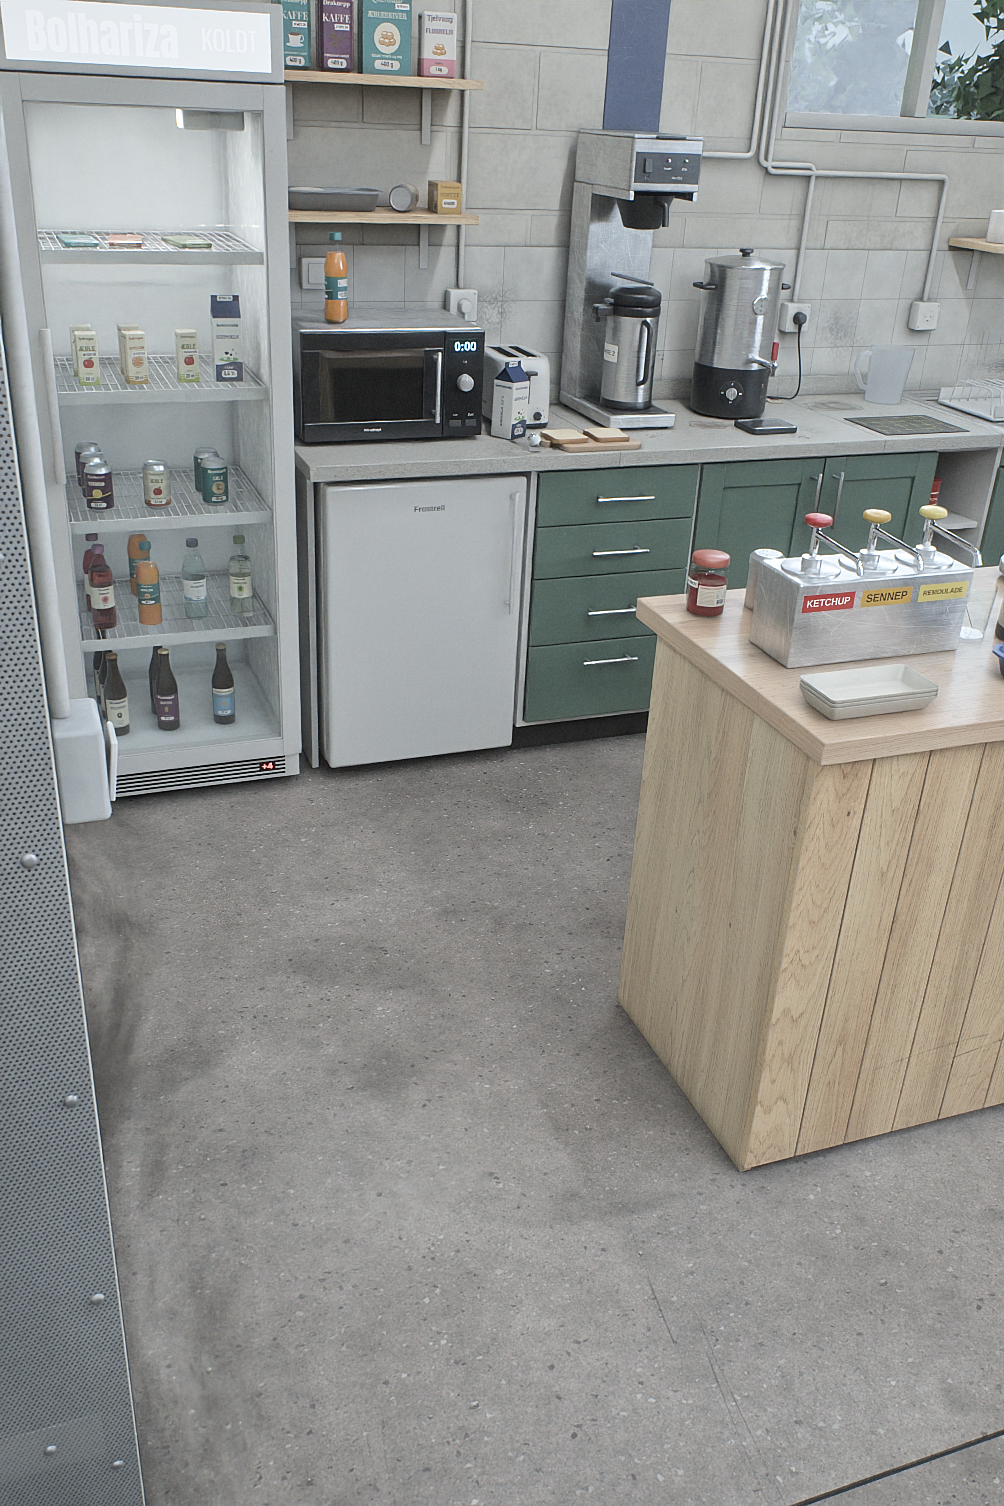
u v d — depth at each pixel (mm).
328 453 3326
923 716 2031
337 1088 2540
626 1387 1977
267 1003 2765
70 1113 1035
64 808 1137
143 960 2880
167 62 2726
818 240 4085
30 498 1039
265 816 3471
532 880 3246
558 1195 2317
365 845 3361
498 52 3513
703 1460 1876
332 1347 2017
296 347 3316
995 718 2036
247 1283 2117
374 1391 1952
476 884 3218
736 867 2265
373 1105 2502
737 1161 2393
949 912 2234
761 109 3835
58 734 1107
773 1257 2214
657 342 4041
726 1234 2254
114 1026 2674
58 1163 1052
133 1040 2639
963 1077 2459
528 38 3524
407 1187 2318
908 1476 1868
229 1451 1856
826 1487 1848
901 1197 2350
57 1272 1103
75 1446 1202
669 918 2538
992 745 2089
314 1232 2218
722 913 2333
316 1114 2473
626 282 3759
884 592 2175
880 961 2229
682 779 2416
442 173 3603
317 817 3478
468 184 3640
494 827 3473
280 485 3208
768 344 3825
